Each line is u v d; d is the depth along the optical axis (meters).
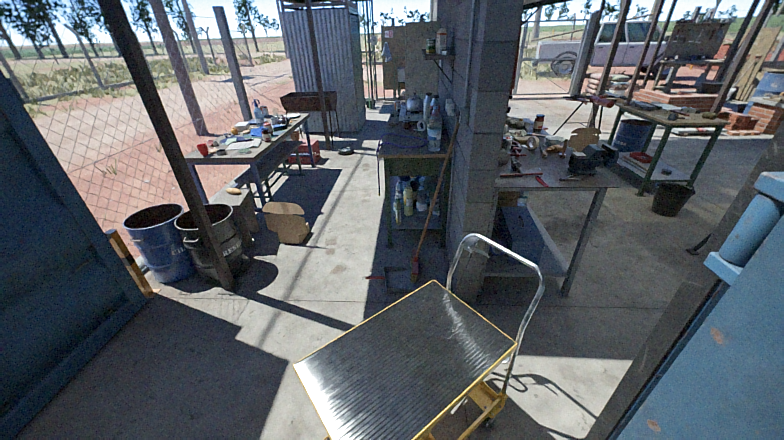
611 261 2.504
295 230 2.763
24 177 1.563
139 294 2.182
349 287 2.336
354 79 5.442
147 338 1.991
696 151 4.573
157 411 1.597
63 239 1.709
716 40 7.427
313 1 5.530
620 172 4.005
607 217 3.078
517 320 2.027
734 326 0.335
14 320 1.527
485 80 1.421
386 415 0.953
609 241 2.736
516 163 1.907
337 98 5.614
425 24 3.410
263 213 3.354
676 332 0.476
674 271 2.382
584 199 3.411
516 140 2.424
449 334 1.200
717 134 3.050
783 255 0.291
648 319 2.003
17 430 1.510
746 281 0.323
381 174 4.180
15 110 1.497
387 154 2.276
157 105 1.646
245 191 2.777
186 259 2.429
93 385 1.729
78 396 1.677
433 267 2.505
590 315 2.044
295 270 2.524
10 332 1.504
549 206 3.301
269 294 2.298
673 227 2.894
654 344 0.519
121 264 2.046
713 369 0.358
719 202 3.267
